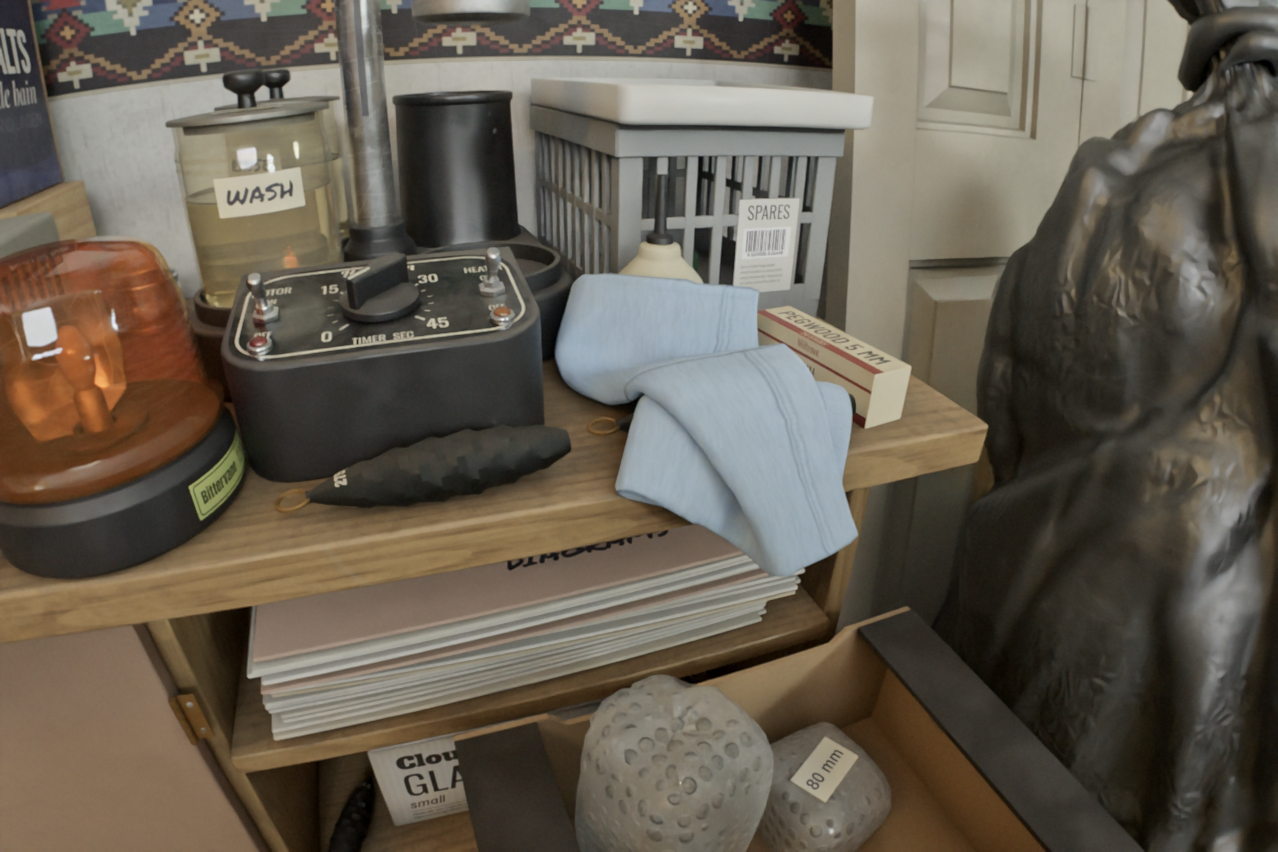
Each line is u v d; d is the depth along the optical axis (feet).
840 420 1.181
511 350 1.101
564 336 1.393
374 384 1.042
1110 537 1.295
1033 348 1.524
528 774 1.262
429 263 1.278
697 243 2.349
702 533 1.579
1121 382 1.340
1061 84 2.049
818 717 1.770
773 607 1.792
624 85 1.285
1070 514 1.400
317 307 1.120
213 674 1.338
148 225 1.862
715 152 1.476
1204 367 1.216
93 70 1.611
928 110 1.969
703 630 1.681
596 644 1.579
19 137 1.369
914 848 1.515
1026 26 1.974
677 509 1.059
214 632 1.402
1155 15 2.104
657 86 1.300
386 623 1.297
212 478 0.947
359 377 1.029
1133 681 1.293
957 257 2.124
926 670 1.499
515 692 1.528
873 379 1.225
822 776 1.485
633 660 1.625
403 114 1.655
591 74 2.117
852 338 1.374
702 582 1.523
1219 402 1.166
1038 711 1.479
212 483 0.948
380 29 1.404
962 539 2.653
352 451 1.080
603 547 1.525
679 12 2.107
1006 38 1.928
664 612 1.543
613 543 1.539
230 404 1.312
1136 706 1.309
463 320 1.113
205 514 0.939
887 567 2.538
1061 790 1.201
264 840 1.505
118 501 0.825
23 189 1.391
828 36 2.302
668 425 1.103
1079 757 1.387
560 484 1.093
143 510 0.849
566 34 2.032
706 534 1.576
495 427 1.062
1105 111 2.151
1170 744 1.209
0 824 1.156
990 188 2.082
